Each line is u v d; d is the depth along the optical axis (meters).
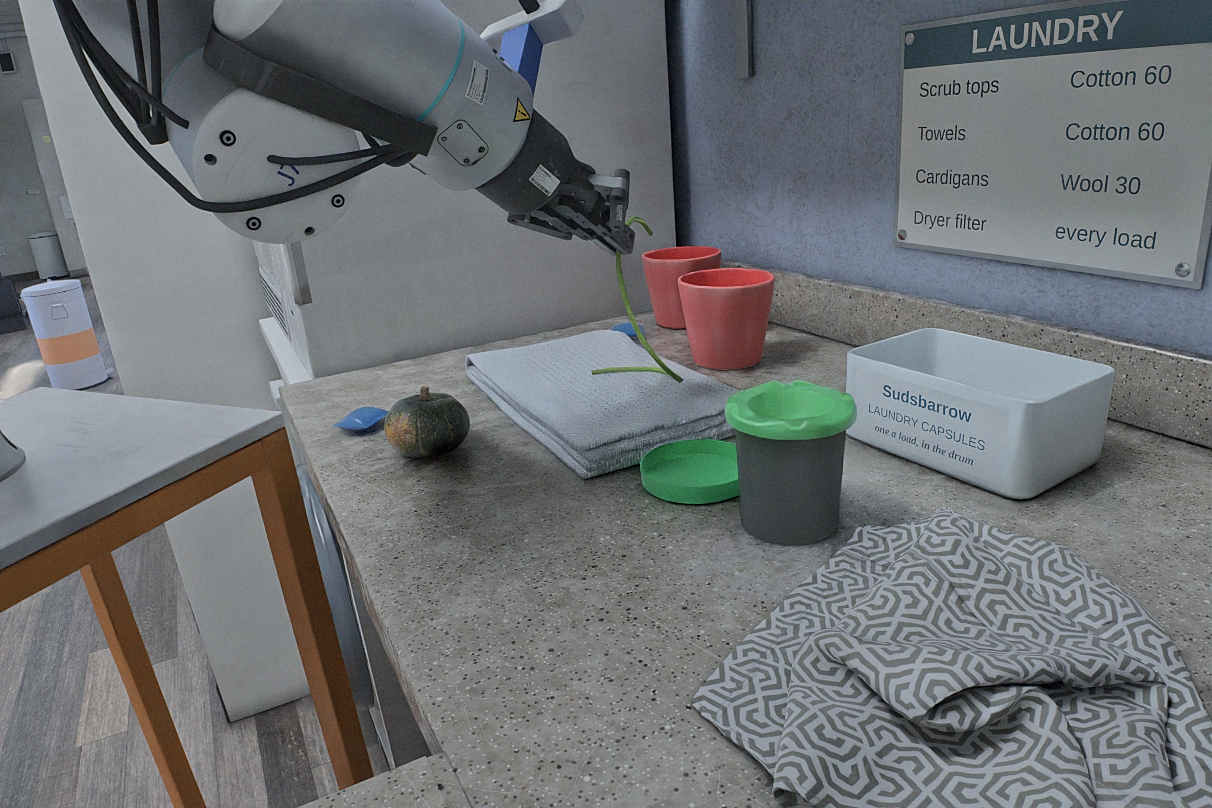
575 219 0.635
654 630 0.421
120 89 0.465
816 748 0.311
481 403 0.798
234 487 1.533
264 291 1.394
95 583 0.968
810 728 0.321
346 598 1.154
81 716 1.703
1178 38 0.535
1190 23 0.525
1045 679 0.321
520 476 0.623
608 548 0.507
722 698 0.363
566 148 0.582
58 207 8.890
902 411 0.584
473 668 0.401
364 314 0.959
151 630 2.018
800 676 0.360
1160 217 0.578
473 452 0.677
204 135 0.419
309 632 0.812
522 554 0.507
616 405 0.705
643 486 0.590
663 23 1.041
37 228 9.295
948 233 0.758
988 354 0.632
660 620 0.429
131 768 1.545
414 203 0.950
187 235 1.368
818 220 0.921
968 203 0.729
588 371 0.809
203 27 0.485
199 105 0.433
